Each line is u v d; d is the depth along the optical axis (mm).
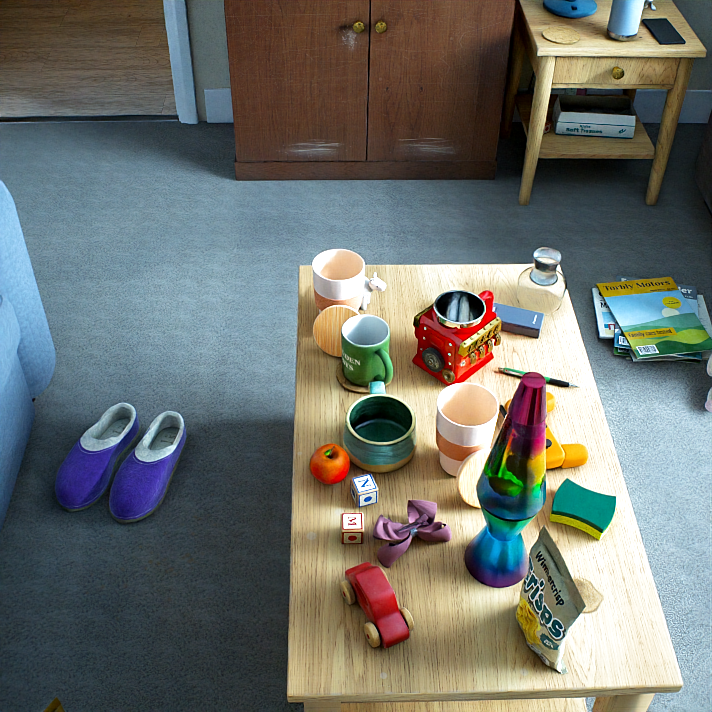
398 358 1648
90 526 1888
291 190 2789
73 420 2100
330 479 1408
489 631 1257
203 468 2003
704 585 1798
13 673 1649
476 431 1359
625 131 2704
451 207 2732
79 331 2320
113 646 1692
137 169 2869
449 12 2469
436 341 1561
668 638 1250
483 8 2464
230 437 2069
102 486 1930
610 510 1374
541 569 1177
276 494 1954
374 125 2698
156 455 1932
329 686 1197
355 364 1553
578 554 1349
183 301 2408
